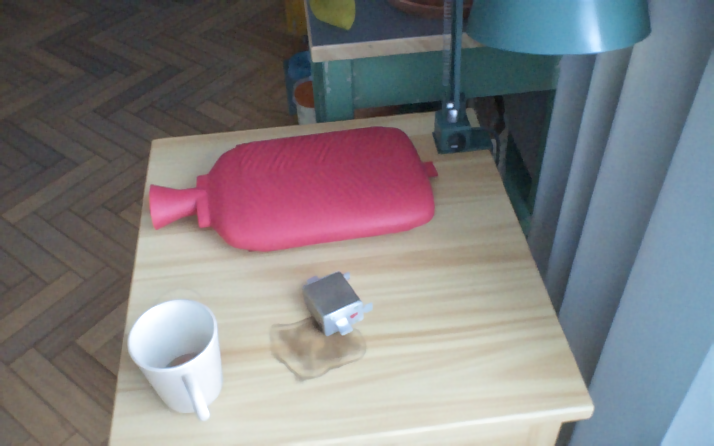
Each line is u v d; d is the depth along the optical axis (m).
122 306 1.646
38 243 1.803
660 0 0.527
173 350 0.675
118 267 1.734
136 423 0.652
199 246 0.812
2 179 1.989
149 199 0.791
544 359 0.688
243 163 0.833
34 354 1.557
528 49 0.467
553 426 0.703
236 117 2.163
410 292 0.753
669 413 0.767
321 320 0.703
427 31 0.946
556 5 0.454
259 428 0.645
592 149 0.712
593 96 0.668
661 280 0.611
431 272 0.772
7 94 2.295
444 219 0.830
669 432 0.620
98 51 2.469
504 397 0.659
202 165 0.916
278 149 0.854
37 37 2.552
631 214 0.671
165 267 0.790
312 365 0.690
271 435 0.639
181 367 0.590
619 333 0.677
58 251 1.780
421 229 0.820
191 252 0.806
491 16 0.483
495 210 0.839
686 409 0.584
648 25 0.484
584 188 0.750
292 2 2.316
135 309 0.749
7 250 1.788
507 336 0.708
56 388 1.493
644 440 0.804
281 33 2.516
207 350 0.602
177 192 0.811
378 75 0.999
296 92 2.029
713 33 0.531
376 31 0.951
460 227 0.820
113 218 1.860
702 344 0.675
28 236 1.822
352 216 0.767
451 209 0.842
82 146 2.085
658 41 0.548
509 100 1.557
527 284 0.756
